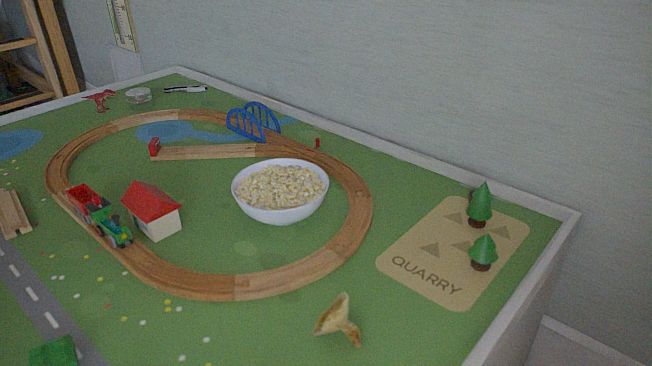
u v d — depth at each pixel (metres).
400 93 0.919
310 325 0.577
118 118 1.119
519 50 0.727
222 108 1.164
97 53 1.848
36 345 0.551
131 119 1.085
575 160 0.739
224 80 1.317
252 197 0.726
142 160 0.939
